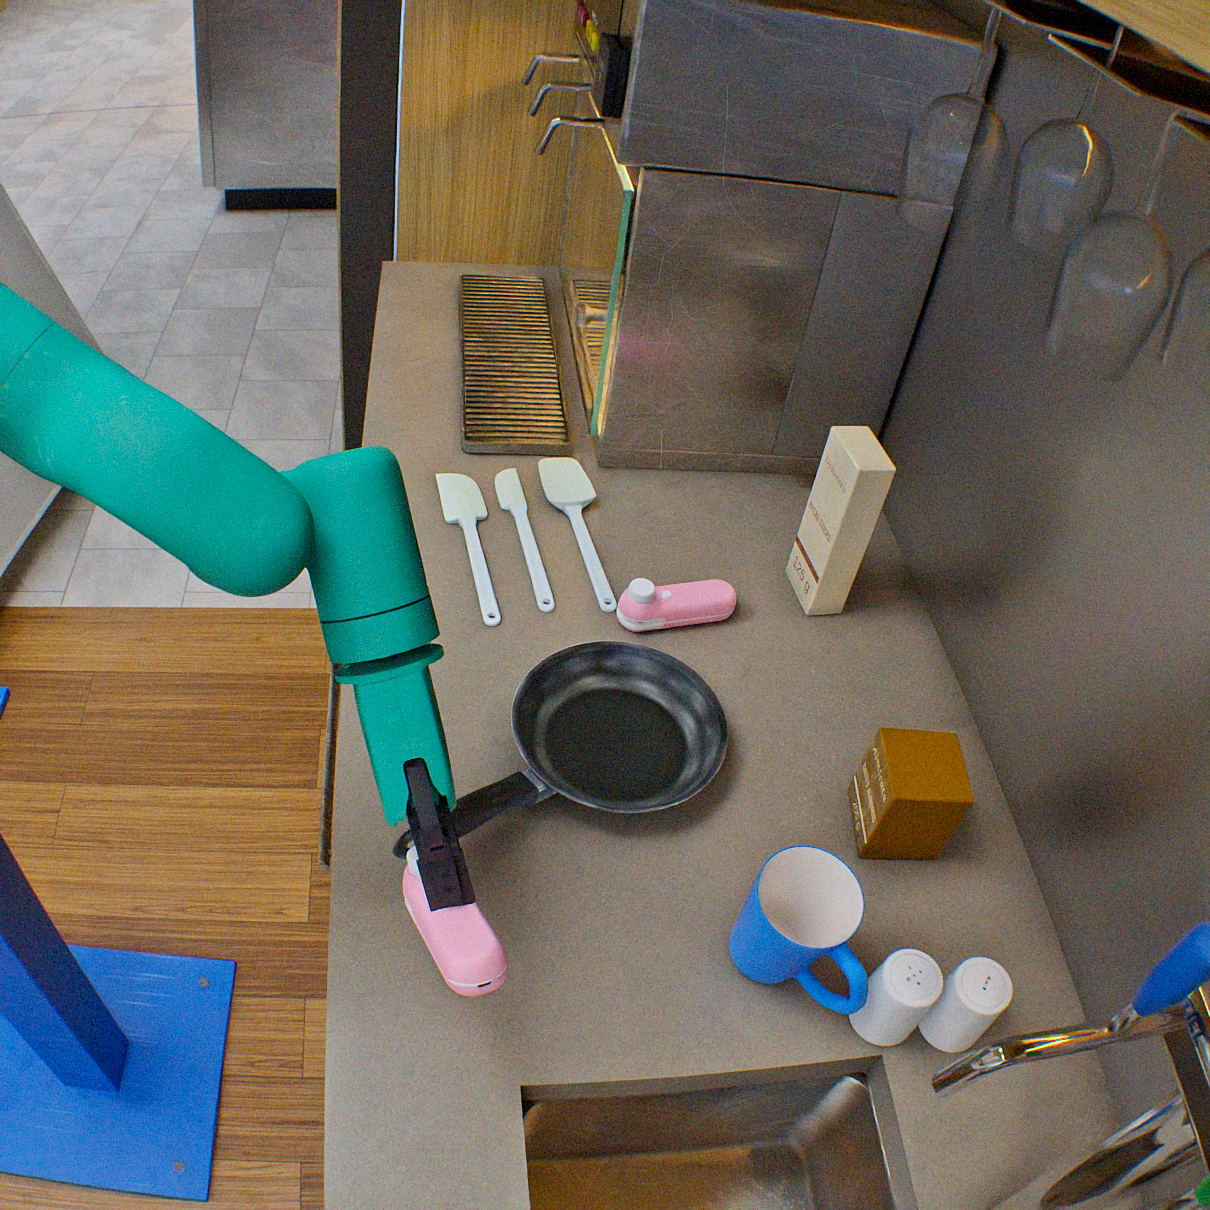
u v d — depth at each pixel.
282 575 0.584
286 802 1.985
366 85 1.476
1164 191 0.720
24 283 2.265
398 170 1.589
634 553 1.203
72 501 2.529
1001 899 0.918
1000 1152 0.741
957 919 0.900
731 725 1.038
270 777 2.021
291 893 1.848
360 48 1.431
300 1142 1.524
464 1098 0.748
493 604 1.112
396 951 0.830
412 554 0.670
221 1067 1.584
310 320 3.241
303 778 2.029
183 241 3.595
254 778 2.015
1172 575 0.748
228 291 3.342
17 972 1.183
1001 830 0.975
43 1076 1.514
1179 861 0.726
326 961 1.761
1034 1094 0.779
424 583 0.681
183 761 2.021
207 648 2.236
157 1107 1.515
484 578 1.138
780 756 1.016
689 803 0.967
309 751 2.077
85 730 2.041
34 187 3.926
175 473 0.546
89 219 3.705
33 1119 1.458
